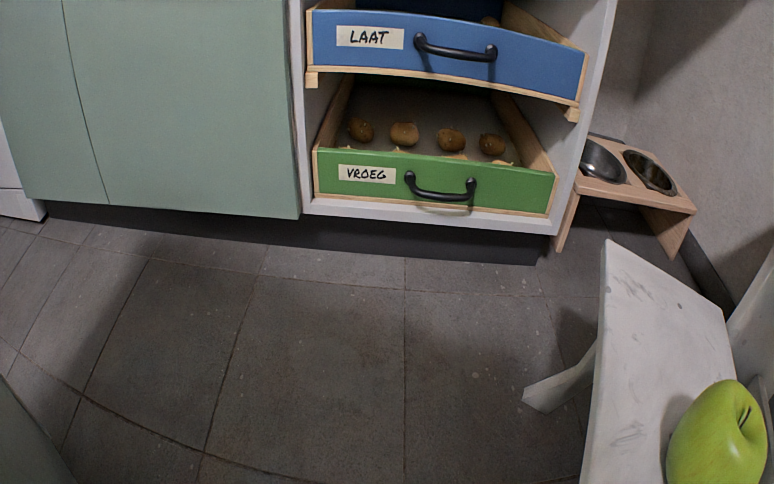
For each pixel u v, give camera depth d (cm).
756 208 45.6
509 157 71.5
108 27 36.4
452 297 61.1
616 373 22.0
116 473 31.2
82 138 46.2
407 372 50.3
